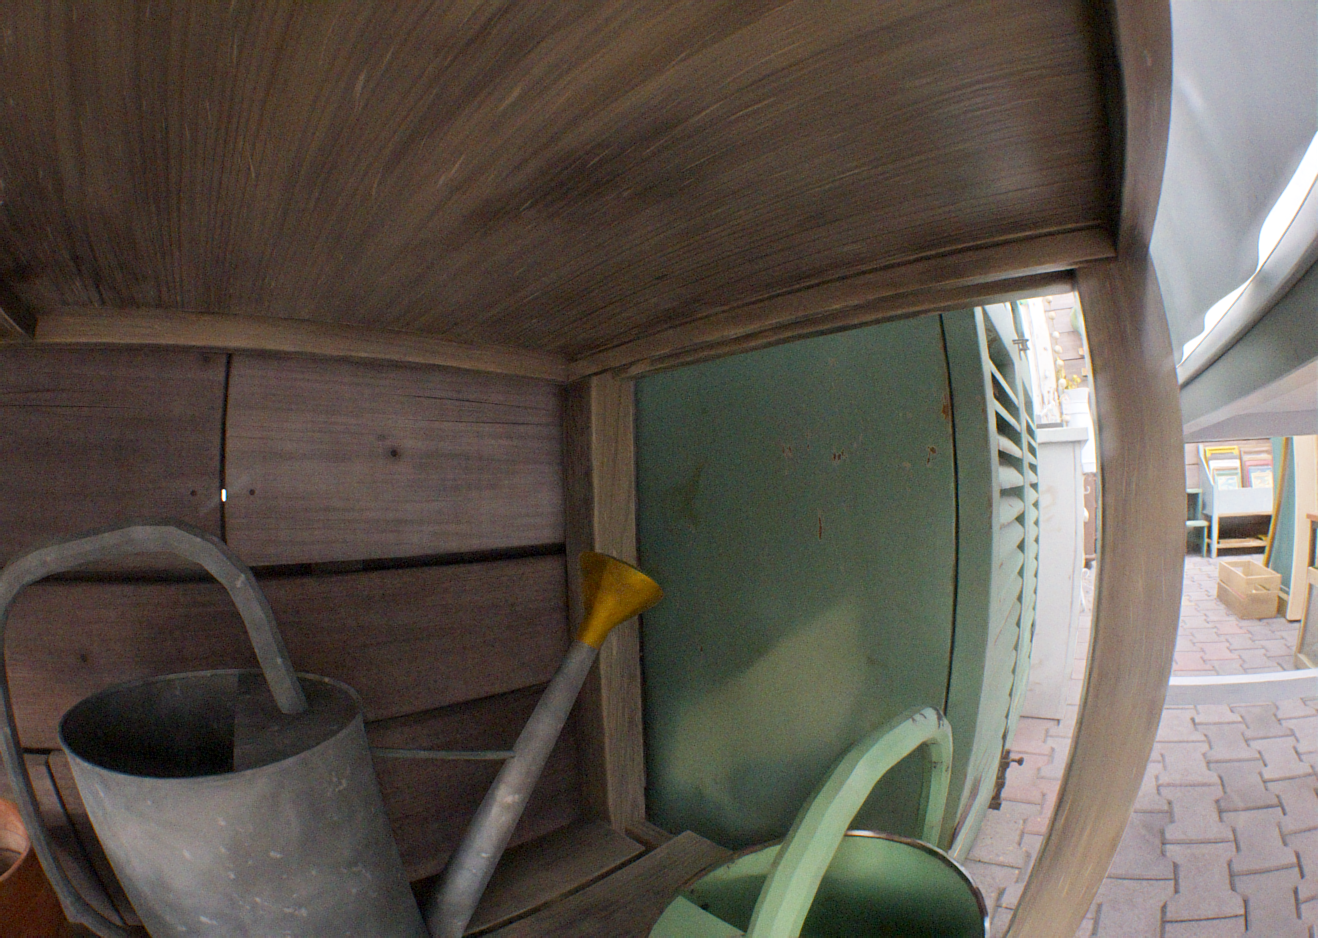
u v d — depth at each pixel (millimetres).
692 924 156
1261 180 71
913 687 380
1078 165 144
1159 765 548
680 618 578
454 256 268
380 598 412
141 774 177
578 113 157
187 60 75
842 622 434
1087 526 2399
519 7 102
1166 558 173
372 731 390
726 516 532
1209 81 74
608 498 526
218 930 111
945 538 368
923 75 122
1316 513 526
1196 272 193
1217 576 1550
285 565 411
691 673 565
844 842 207
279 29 83
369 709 392
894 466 402
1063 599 920
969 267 246
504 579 503
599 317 396
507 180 198
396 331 398
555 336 441
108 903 143
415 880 390
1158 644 171
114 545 159
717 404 541
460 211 220
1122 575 193
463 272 292
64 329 190
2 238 83
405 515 432
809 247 272
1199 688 470
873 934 192
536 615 527
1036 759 760
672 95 149
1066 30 77
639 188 213
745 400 514
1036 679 948
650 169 198
